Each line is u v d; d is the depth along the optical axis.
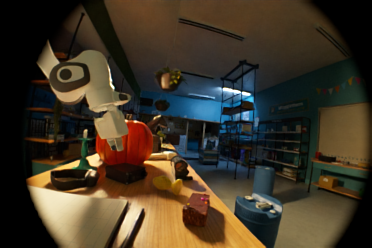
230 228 0.230
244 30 2.441
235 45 2.979
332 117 2.874
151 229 0.209
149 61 4.043
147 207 0.278
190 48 3.284
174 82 1.623
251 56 3.333
